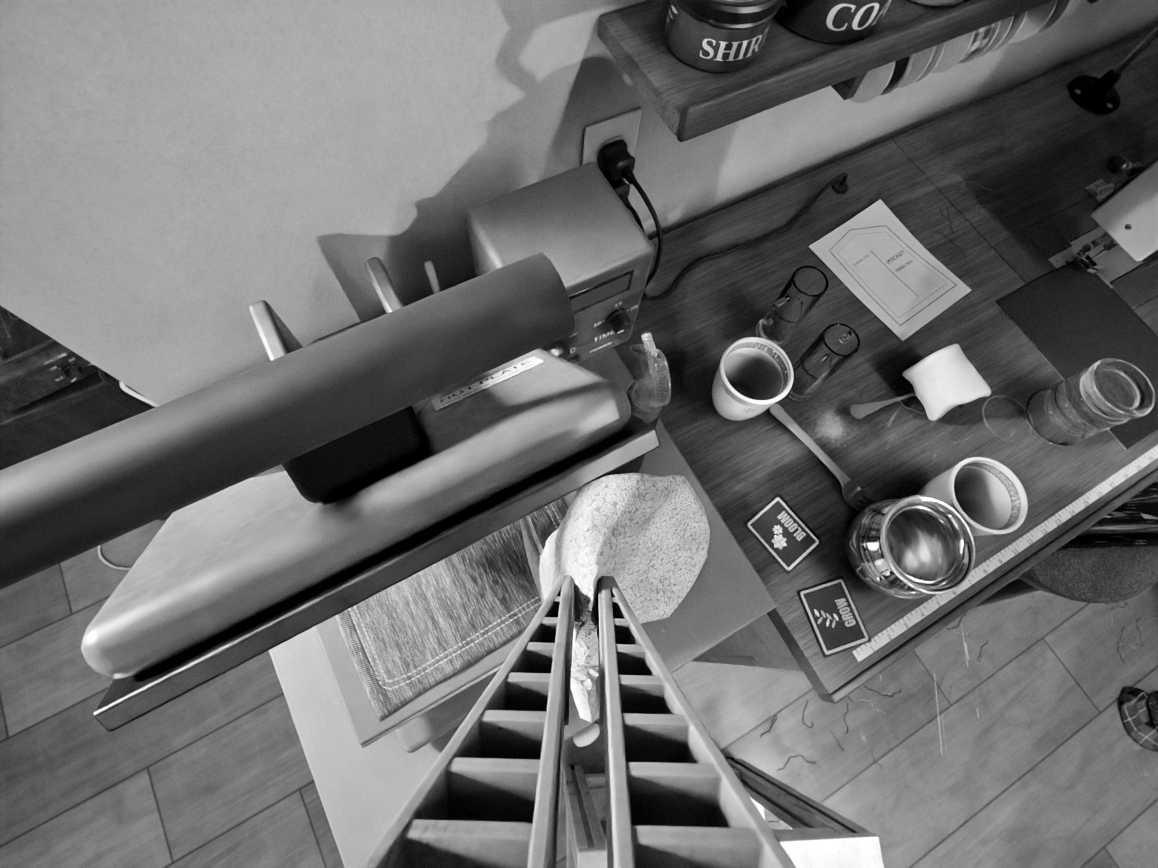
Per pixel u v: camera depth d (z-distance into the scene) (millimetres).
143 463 145
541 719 110
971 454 731
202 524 287
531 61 501
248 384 153
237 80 399
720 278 804
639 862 84
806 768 1271
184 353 591
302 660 560
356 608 486
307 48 404
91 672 1248
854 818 1242
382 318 165
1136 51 916
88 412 952
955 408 753
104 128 384
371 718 459
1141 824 1273
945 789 1273
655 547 202
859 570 619
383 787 527
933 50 612
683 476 210
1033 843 1247
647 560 201
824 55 475
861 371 764
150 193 435
